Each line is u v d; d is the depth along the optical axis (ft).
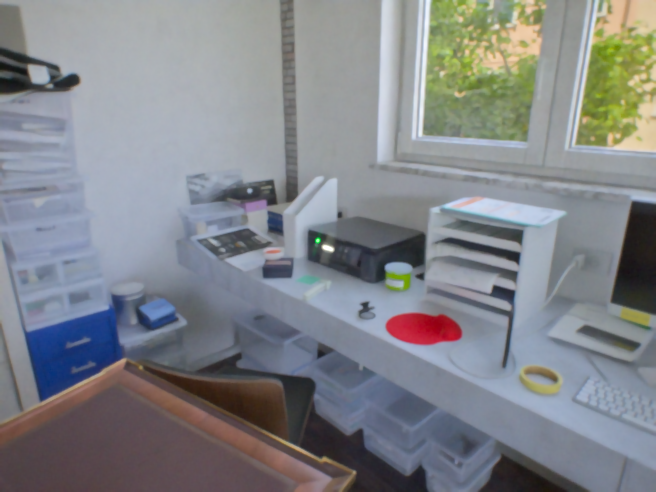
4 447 2.978
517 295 4.390
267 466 2.820
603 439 3.037
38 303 5.469
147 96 6.593
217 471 2.782
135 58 6.366
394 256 5.716
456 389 3.794
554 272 5.238
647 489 2.849
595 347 4.038
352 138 7.101
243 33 7.392
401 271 5.315
